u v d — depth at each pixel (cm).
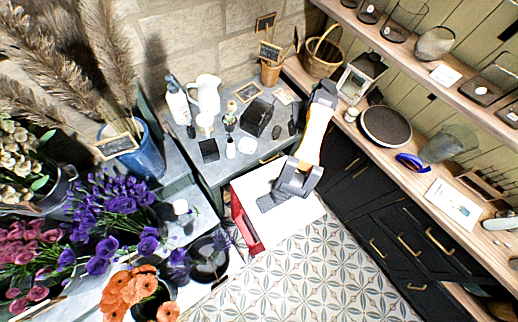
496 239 93.2
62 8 53.7
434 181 103.9
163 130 123.9
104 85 71.2
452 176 106.1
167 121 110.3
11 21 34.6
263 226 87.3
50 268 67.4
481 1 78.8
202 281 115.7
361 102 124.3
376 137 106.0
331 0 104.3
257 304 145.1
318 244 166.8
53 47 41.1
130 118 85.5
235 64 117.1
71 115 85.6
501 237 93.8
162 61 90.7
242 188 94.1
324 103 59.3
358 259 164.3
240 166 101.8
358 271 160.3
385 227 129.9
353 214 150.7
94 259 71.7
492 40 81.0
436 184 102.5
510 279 86.1
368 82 106.6
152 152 91.3
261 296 147.5
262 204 90.5
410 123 119.2
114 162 111.8
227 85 126.4
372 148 109.8
